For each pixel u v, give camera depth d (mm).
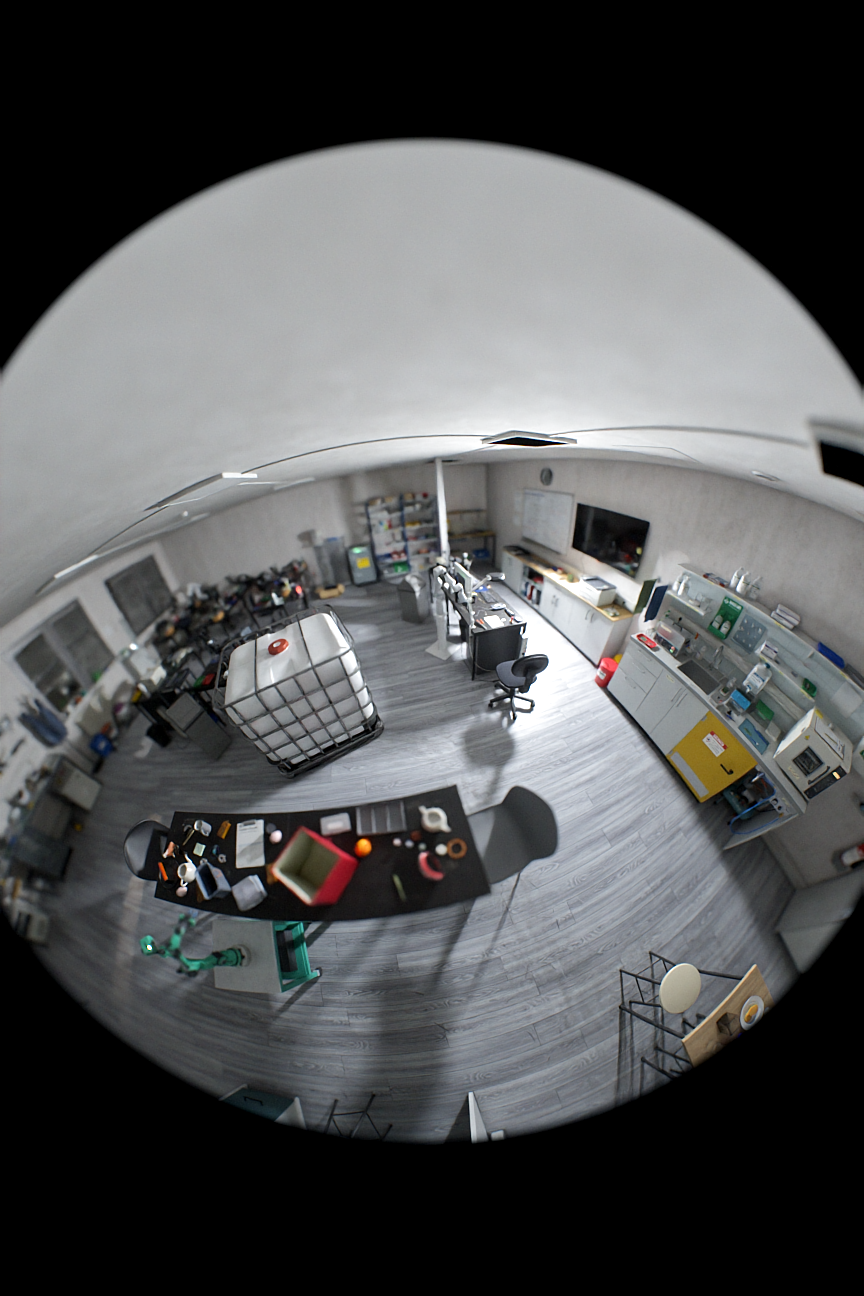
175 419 315
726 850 857
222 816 1150
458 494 5497
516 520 4727
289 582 4400
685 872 912
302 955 773
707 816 1170
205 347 157
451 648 3599
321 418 749
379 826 1184
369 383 515
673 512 1657
